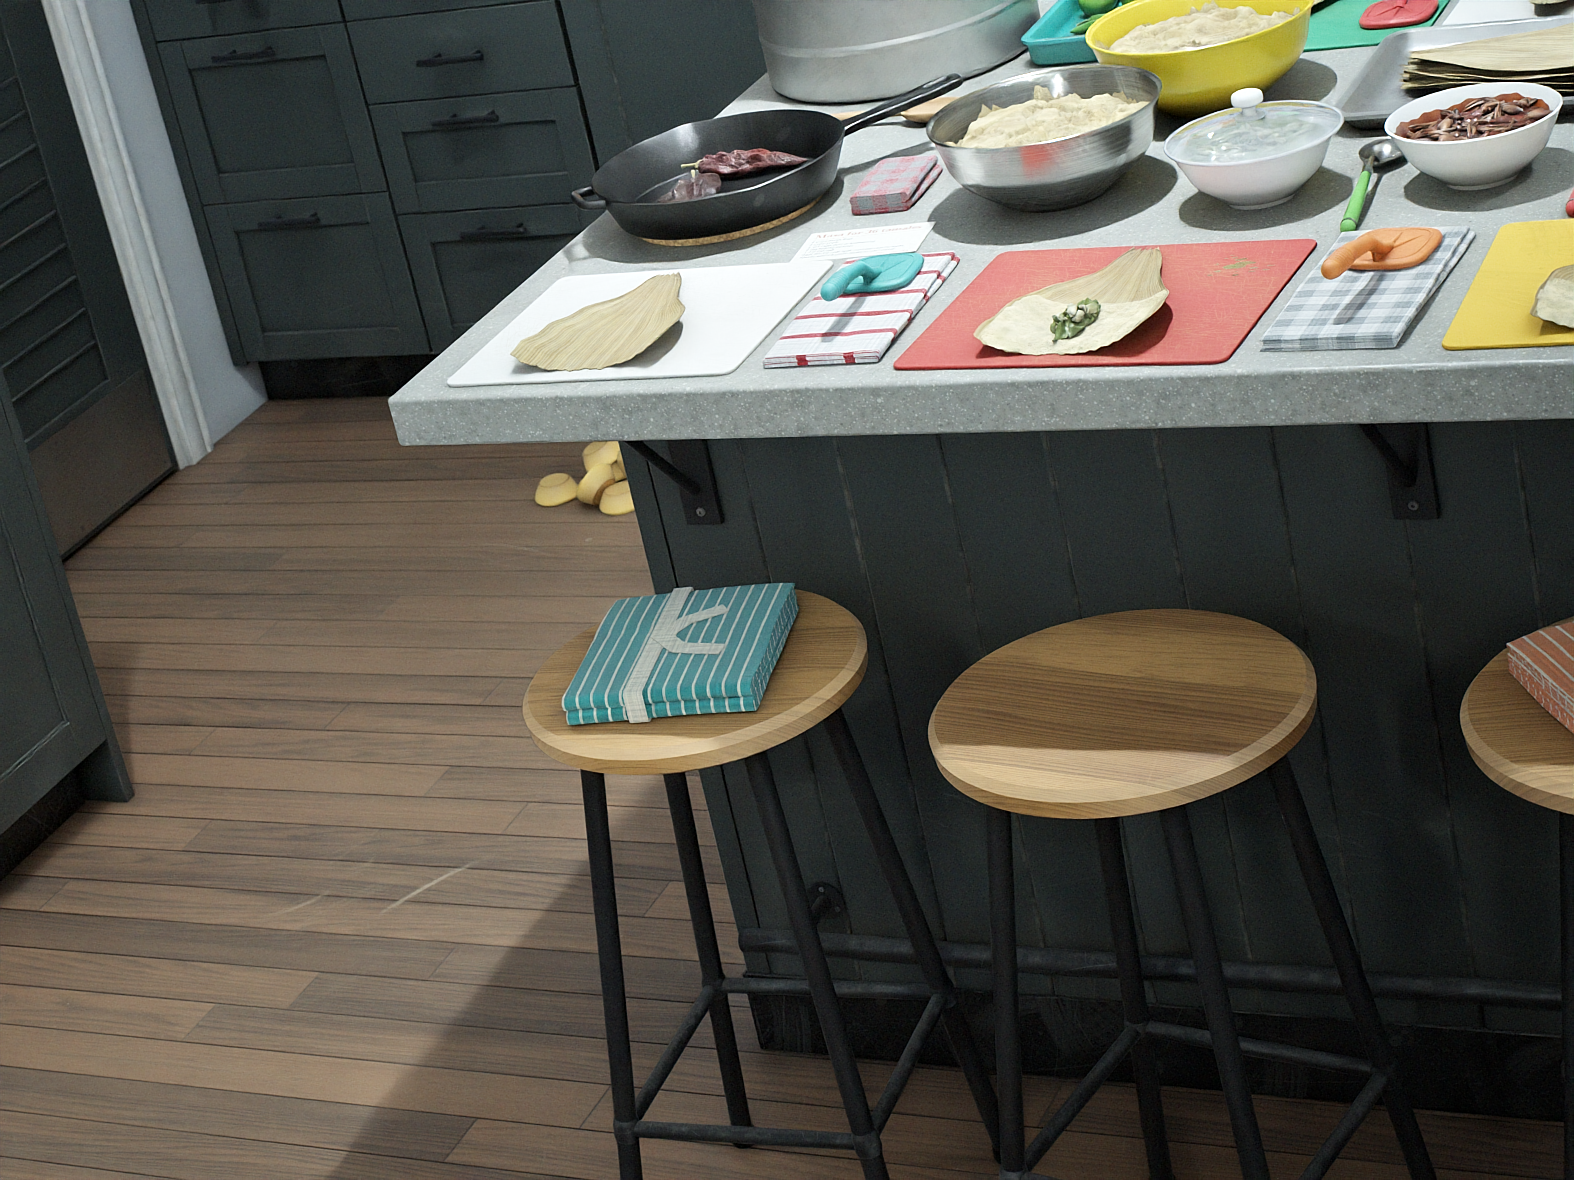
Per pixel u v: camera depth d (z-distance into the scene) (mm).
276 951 4074
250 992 3996
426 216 5556
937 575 3219
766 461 3263
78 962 4179
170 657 5015
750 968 3554
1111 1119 3312
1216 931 3232
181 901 4262
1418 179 2892
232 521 5482
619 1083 3115
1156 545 3083
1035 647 2885
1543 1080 3114
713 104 5191
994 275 2927
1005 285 2896
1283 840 3150
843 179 3304
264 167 5694
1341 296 2658
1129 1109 3320
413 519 5286
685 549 3359
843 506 3240
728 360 2898
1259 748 2636
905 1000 3460
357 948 4030
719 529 3327
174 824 4477
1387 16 3308
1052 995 3366
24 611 4410
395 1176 3544
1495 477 2884
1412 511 2927
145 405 5691
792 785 3419
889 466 3193
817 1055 3554
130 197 5651
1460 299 2619
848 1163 3356
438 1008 3848
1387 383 2539
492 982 3872
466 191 5493
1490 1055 3132
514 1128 3572
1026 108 3138
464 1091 3667
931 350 2797
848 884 3437
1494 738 2548
